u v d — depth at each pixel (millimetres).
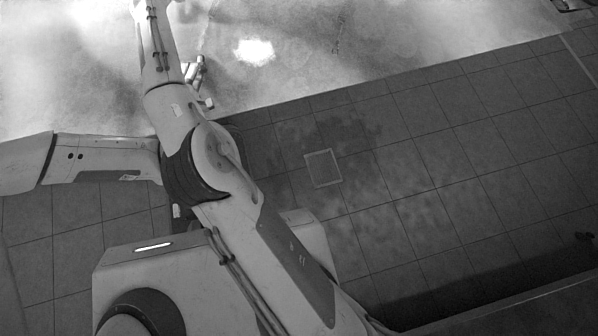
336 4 767
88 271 1242
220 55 713
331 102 1517
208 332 419
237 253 270
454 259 1258
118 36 732
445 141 1443
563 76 1570
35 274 1238
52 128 647
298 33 735
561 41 1648
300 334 246
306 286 260
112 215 1321
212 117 656
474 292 1215
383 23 746
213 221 280
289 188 1363
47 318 1183
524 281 1229
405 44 724
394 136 1452
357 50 718
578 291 1050
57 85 684
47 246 1276
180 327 412
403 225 1307
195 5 766
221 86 683
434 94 1534
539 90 1541
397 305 1199
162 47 398
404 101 1518
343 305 273
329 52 716
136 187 1365
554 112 1497
